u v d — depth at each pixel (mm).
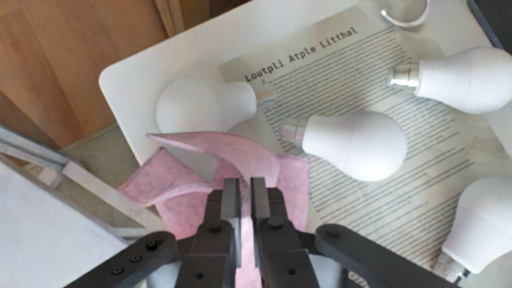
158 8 1143
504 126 371
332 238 120
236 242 139
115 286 103
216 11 1210
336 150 313
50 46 1149
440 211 349
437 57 380
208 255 107
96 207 1060
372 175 308
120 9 1189
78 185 1068
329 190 346
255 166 233
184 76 359
